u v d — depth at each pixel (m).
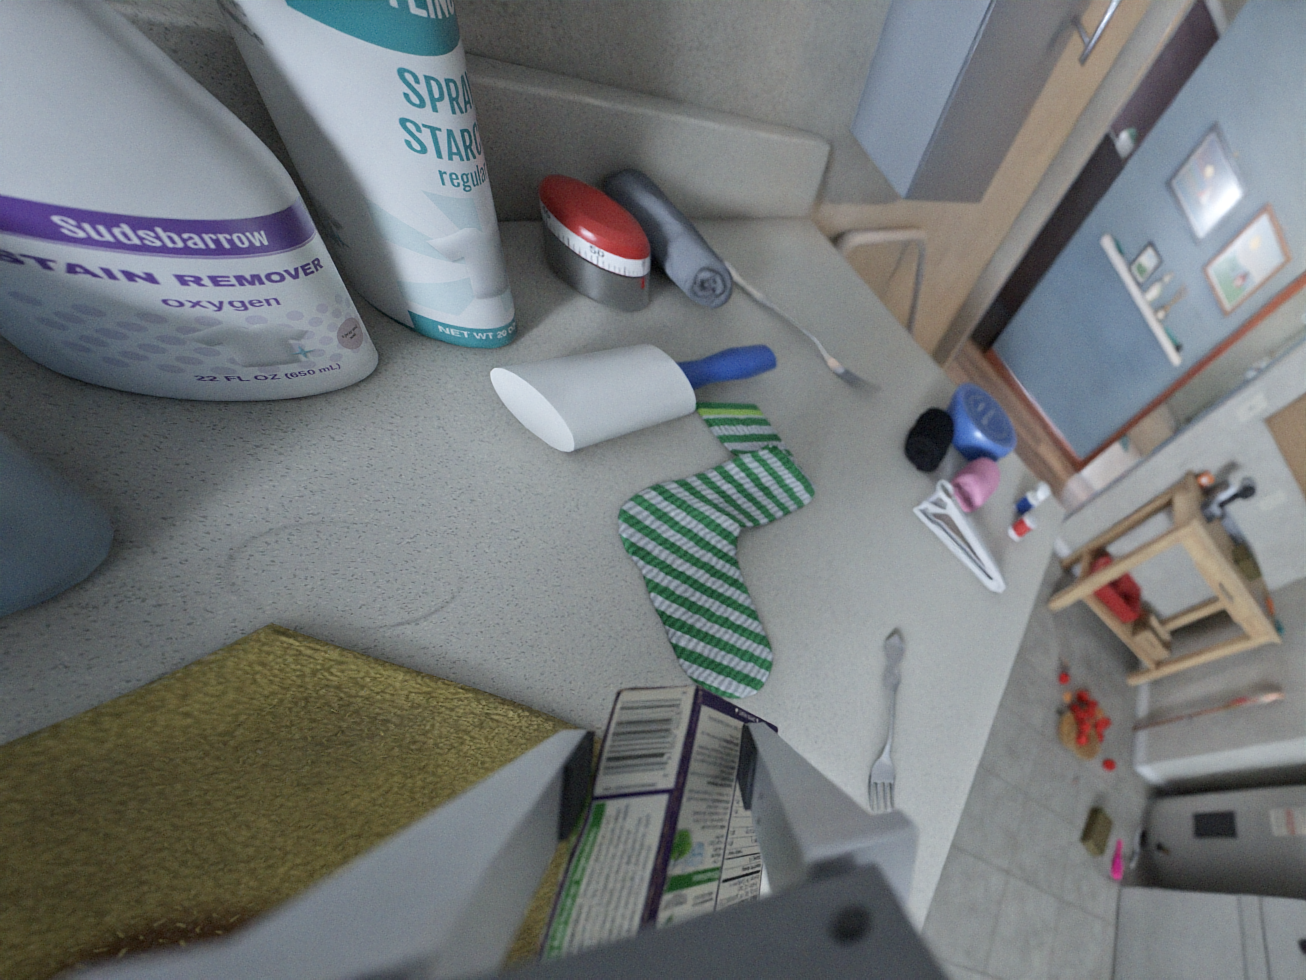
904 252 0.939
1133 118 3.505
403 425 0.241
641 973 0.051
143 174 0.146
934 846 0.378
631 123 0.335
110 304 0.161
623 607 0.282
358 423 0.229
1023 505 0.671
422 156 0.198
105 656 0.163
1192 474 1.935
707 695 0.145
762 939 0.059
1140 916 1.684
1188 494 1.821
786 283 0.503
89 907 0.145
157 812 0.158
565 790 0.109
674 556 0.310
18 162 0.132
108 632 0.165
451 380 0.262
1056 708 1.988
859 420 0.507
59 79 0.129
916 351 0.652
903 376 0.604
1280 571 2.260
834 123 0.526
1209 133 1.890
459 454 0.253
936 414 0.538
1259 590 2.089
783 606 0.359
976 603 0.538
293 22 0.160
